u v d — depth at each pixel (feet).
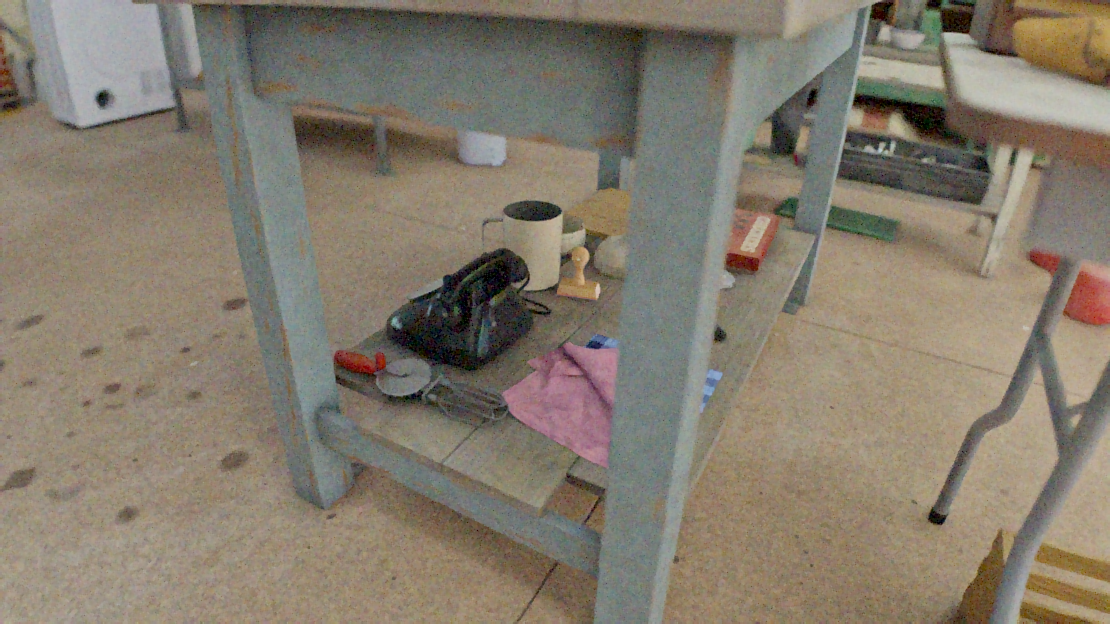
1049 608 2.611
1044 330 2.346
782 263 4.553
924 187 6.230
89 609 2.674
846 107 4.615
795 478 3.600
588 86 1.669
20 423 3.769
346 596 2.859
